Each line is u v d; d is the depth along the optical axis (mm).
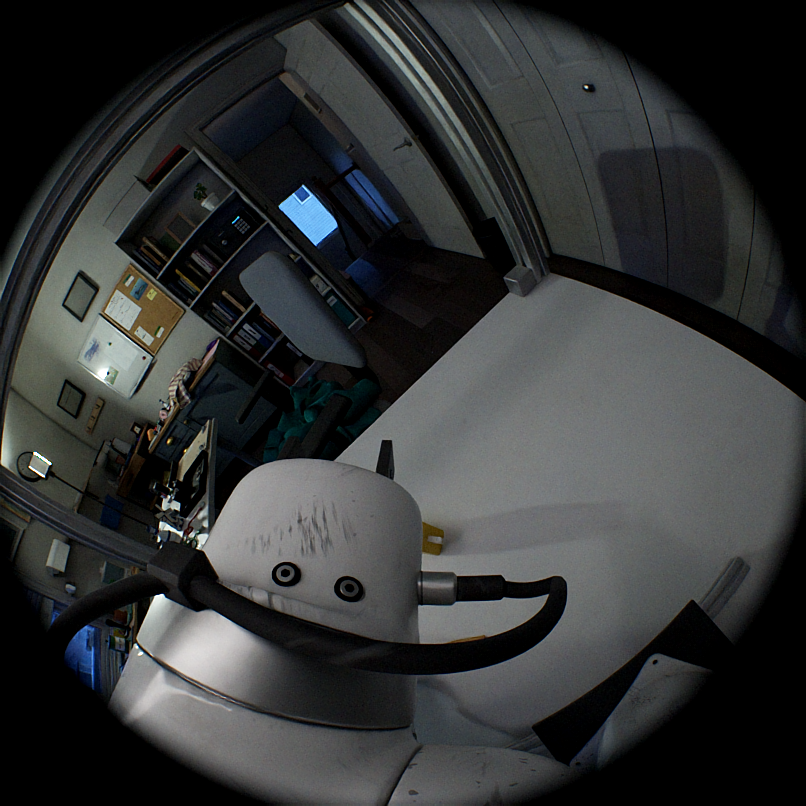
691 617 119
